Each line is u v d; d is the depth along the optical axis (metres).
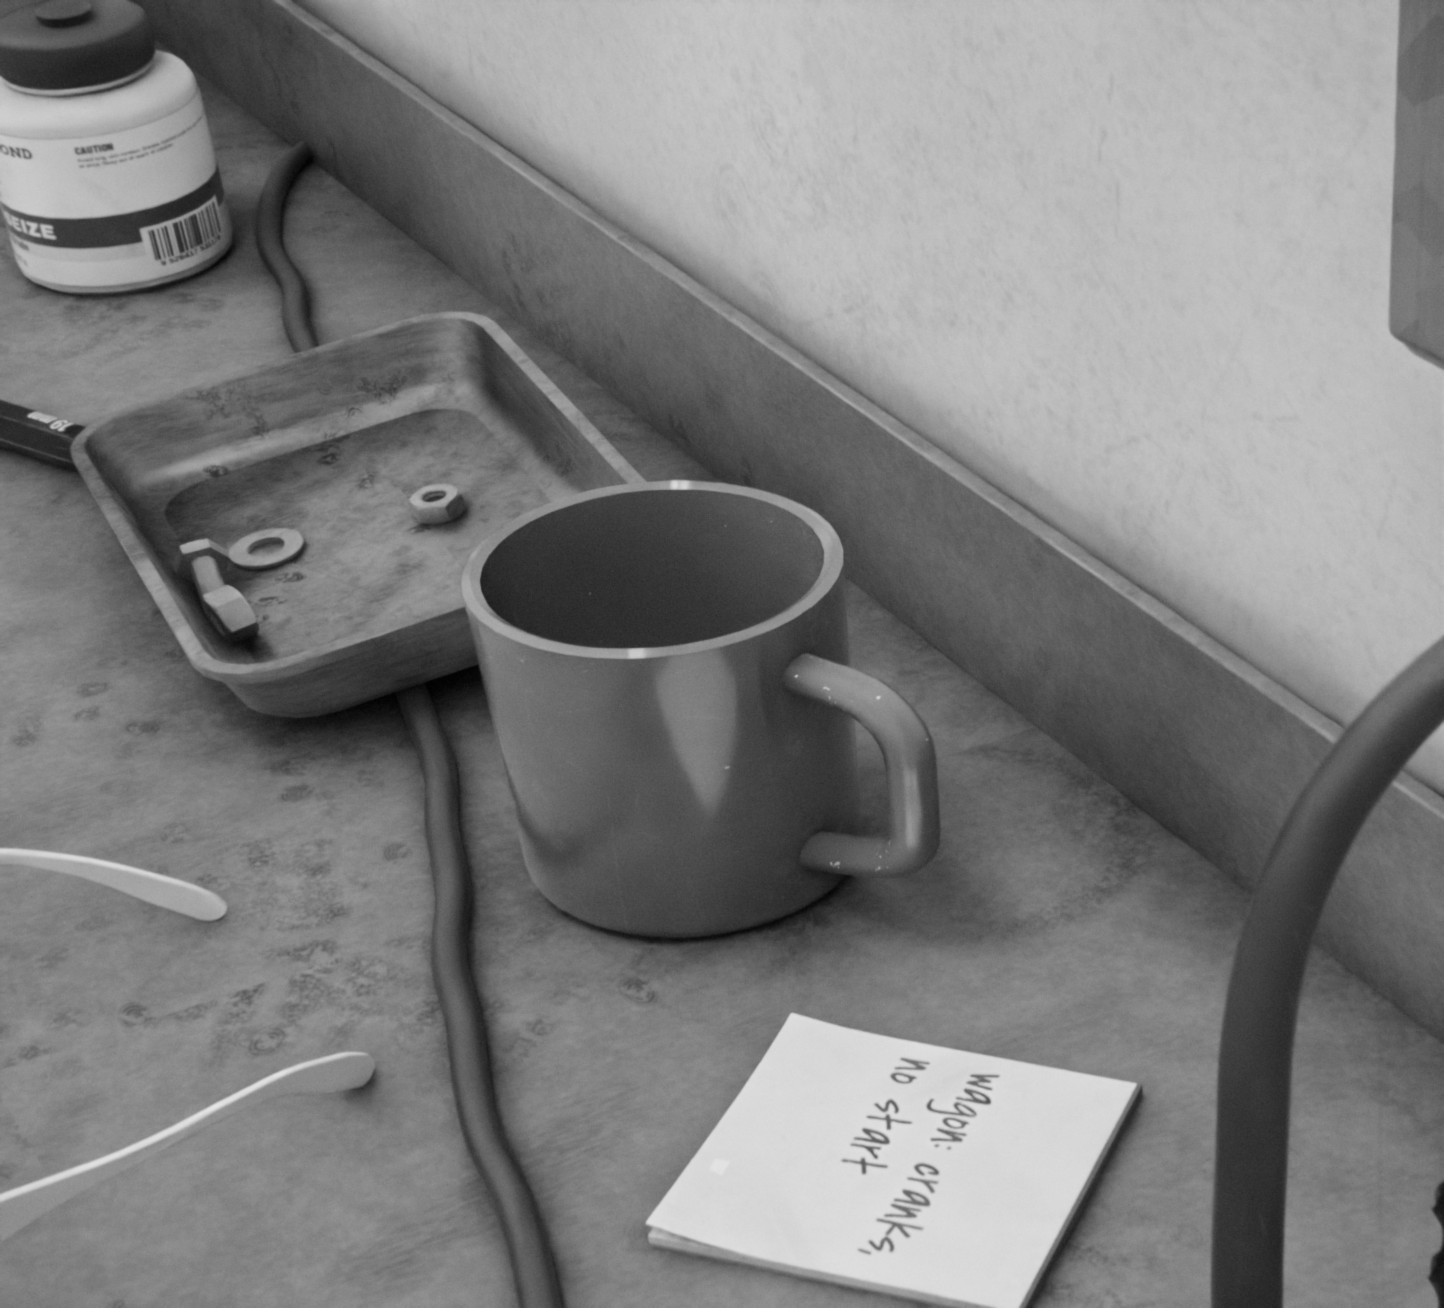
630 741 0.695
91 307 1.062
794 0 0.797
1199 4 0.638
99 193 1.040
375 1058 0.710
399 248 1.084
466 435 0.932
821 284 0.851
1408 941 0.681
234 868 0.777
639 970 0.730
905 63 0.758
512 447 0.919
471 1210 0.664
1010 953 0.725
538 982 0.729
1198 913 0.732
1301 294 0.648
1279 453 0.681
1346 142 0.613
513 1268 0.642
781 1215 0.650
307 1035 0.719
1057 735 0.794
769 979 0.724
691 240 0.918
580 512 0.741
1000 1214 0.646
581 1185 0.669
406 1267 0.651
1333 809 0.360
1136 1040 0.695
